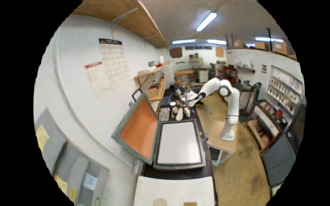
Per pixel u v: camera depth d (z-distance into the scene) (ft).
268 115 2.103
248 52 3.609
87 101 0.792
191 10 2.054
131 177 1.350
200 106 8.853
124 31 1.493
